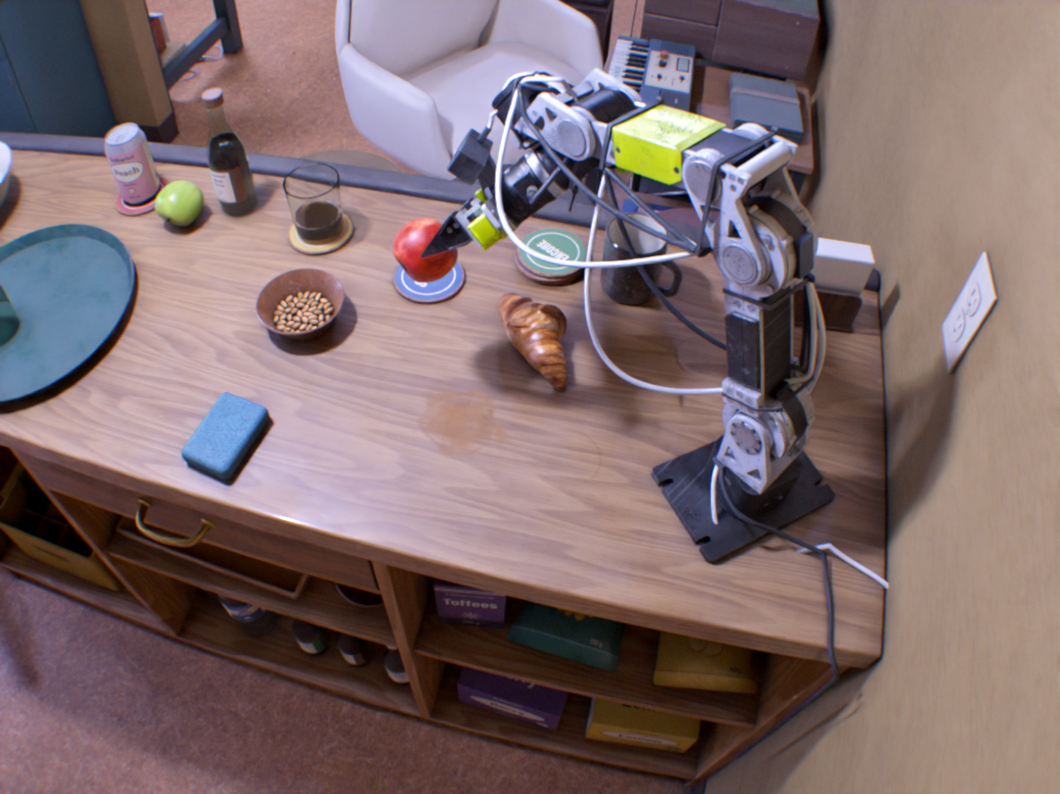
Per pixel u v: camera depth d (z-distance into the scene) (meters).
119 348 0.999
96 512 1.233
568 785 1.537
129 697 1.601
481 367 0.990
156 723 1.572
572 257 1.080
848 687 0.854
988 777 0.484
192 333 1.016
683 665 1.151
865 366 1.006
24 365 0.976
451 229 0.798
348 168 1.199
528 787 1.534
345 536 0.852
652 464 0.913
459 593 1.126
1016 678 0.493
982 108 0.756
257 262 1.093
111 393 0.956
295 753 1.557
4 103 2.180
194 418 0.937
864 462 0.918
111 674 1.629
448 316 1.038
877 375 0.997
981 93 0.761
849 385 0.986
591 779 1.545
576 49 2.179
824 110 1.727
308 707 1.619
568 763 1.565
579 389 0.973
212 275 1.078
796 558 0.844
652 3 1.771
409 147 1.956
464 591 1.118
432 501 0.880
